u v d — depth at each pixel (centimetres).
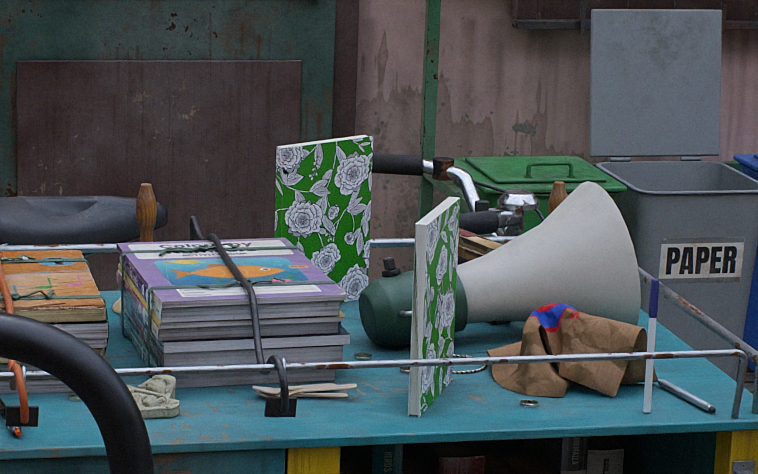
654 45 542.3
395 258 561.5
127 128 532.0
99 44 526.8
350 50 541.6
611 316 267.8
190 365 246.7
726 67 569.3
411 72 551.4
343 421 237.8
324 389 244.6
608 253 265.0
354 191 283.4
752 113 573.8
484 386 251.9
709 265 517.8
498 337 272.1
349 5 539.1
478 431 236.3
